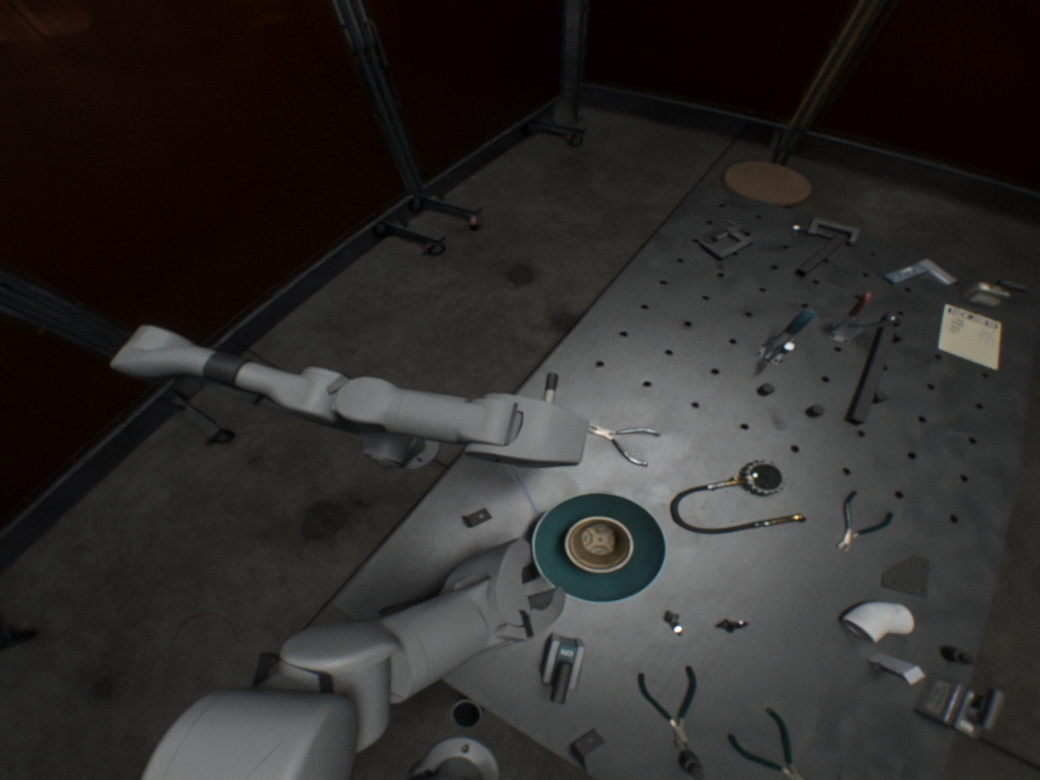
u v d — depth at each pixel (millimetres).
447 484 707
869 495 640
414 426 435
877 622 508
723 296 873
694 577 602
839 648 532
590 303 1928
